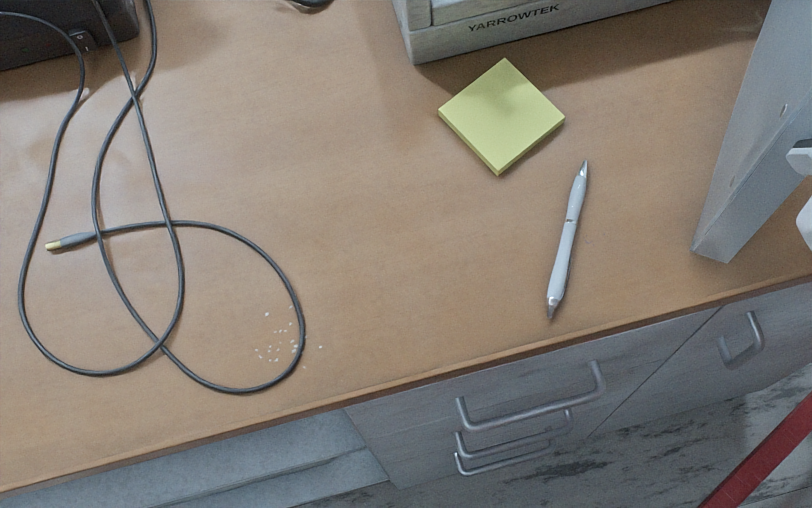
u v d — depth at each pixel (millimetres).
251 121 793
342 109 794
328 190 769
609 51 803
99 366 727
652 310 725
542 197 760
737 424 1597
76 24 778
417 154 777
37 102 807
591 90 791
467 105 779
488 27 769
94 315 741
